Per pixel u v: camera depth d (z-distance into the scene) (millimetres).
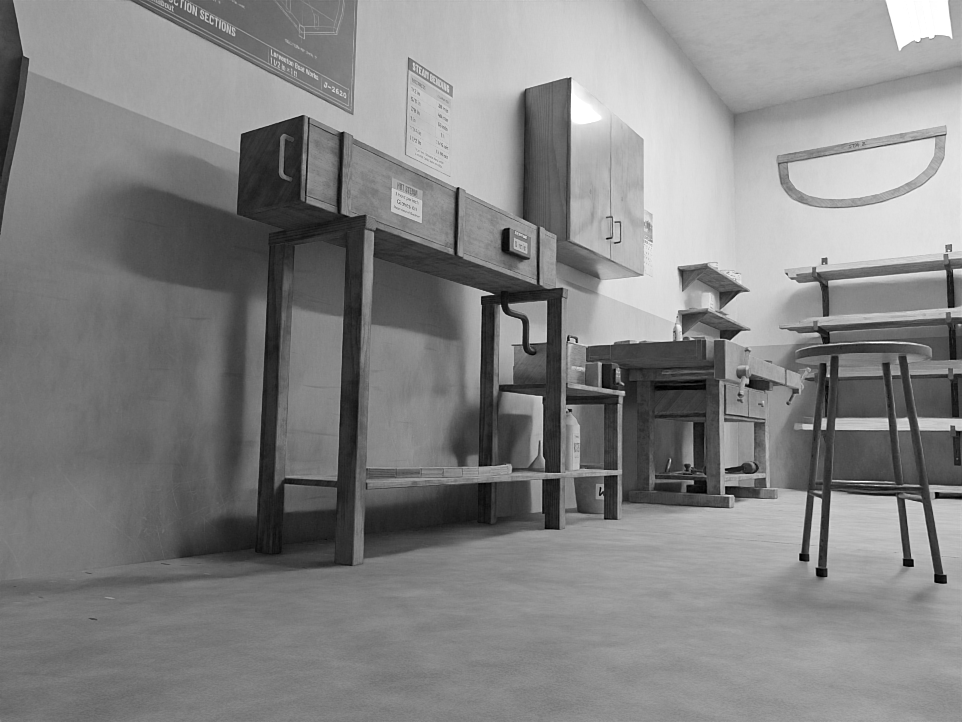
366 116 2885
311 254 2626
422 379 3102
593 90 4547
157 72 2167
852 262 6047
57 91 1932
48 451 1880
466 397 3352
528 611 1566
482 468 2646
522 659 1218
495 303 3319
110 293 2027
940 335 5954
